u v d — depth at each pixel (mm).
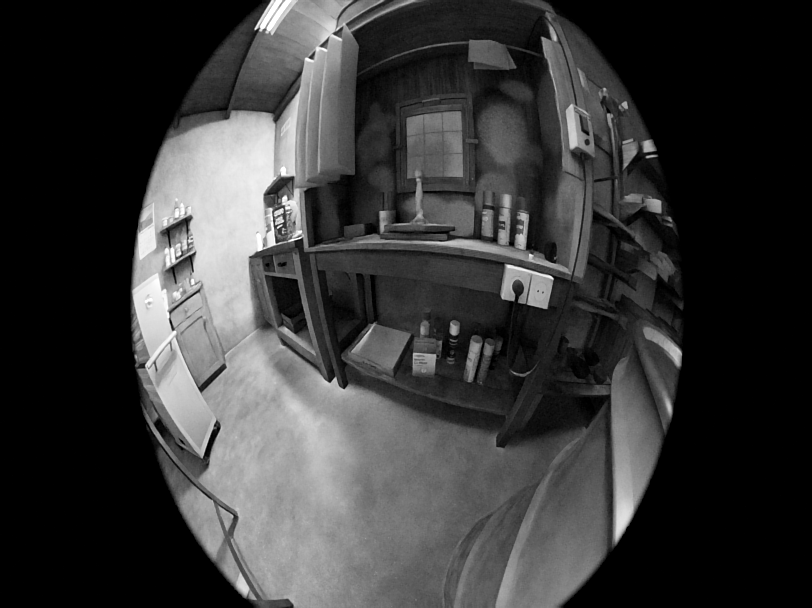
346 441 769
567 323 752
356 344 1123
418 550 341
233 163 795
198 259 645
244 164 963
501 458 631
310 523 359
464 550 260
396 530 417
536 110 367
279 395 931
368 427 860
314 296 916
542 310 862
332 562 243
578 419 590
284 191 1486
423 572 256
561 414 693
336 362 985
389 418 918
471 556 191
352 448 740
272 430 690
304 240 704
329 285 1636
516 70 301
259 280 1371
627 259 294
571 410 674
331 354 974
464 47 326
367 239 686
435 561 293
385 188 880
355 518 442
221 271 1014
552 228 481
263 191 1398
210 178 540
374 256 600
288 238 858
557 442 559
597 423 96
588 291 646
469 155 619
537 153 473
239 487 288
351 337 1353
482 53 247
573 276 307
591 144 116
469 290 1078
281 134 1190
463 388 844
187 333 445
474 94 483
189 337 469
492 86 419
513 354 1080
